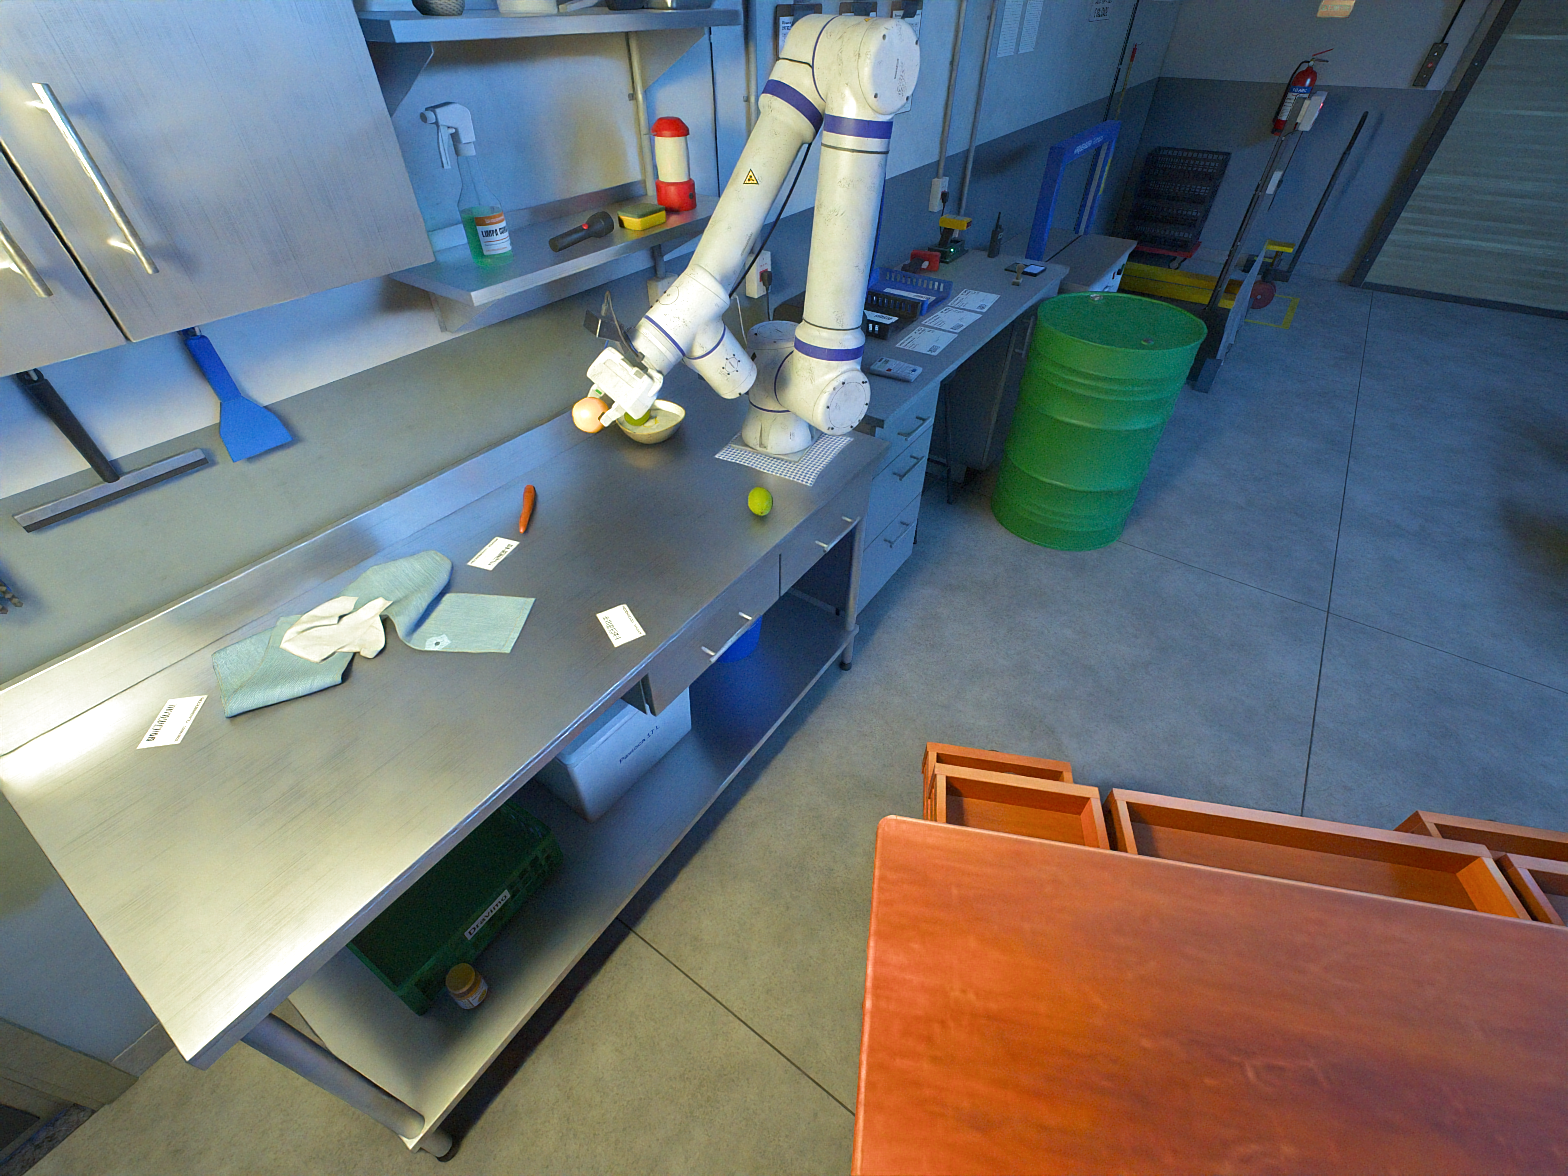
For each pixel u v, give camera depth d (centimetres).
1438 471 342.1
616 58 153.0
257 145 82.6
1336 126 512.3
